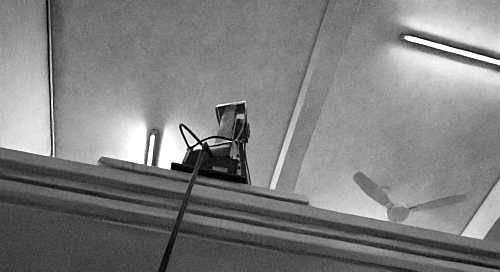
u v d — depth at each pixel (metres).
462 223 3.585
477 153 3.199
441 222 3.579
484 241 0.413
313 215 0.377
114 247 0.393
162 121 3.041
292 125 2.904
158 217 0.329
